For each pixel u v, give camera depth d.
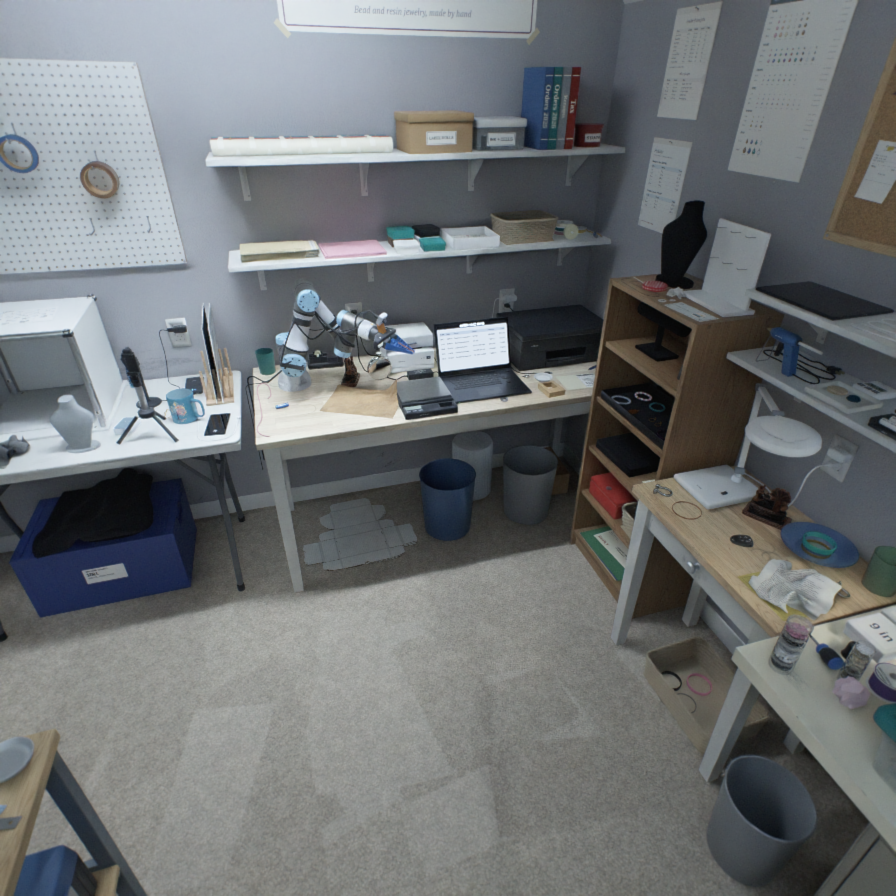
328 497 2.908
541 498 2.647
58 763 1.089
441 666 2.070
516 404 2.182
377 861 1.563
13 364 2.174
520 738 1.847
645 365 1.909
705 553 1.553
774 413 1.471
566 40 2.167
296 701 1.956
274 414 2.114
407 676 2.036
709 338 1.635
